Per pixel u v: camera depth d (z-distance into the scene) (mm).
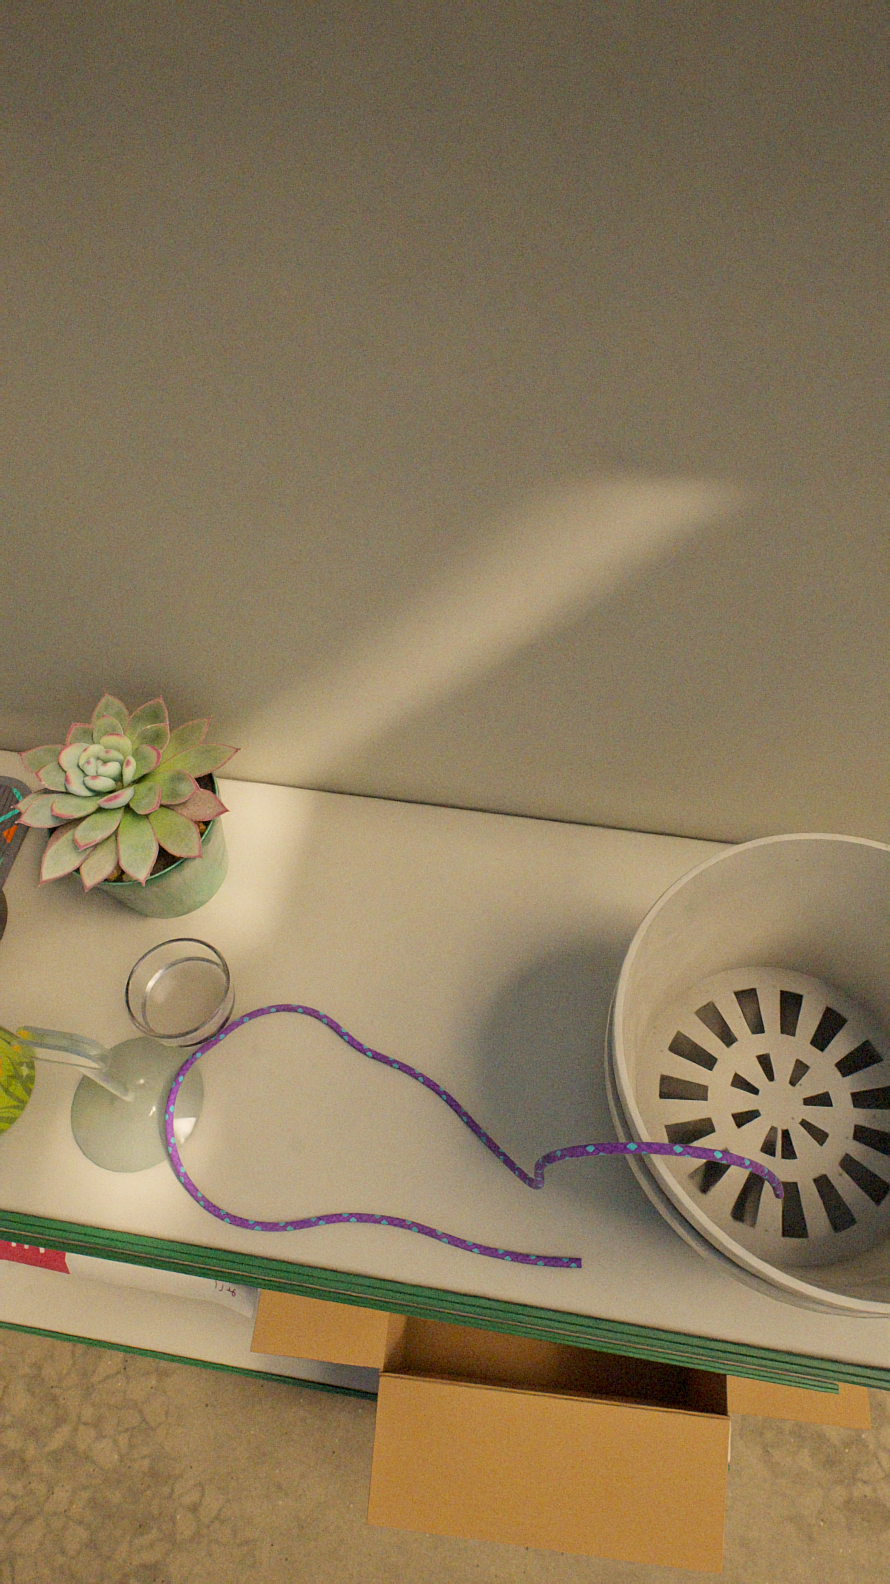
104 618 478
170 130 272
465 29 240
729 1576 1085
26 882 565
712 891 419
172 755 508
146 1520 1124
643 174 262
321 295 309
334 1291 787
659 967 432
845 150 250
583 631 429
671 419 327
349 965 534
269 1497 1132
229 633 472
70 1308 1135
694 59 238
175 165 281
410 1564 1097
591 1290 448
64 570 451
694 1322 440
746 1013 505
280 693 511
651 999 445
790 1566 1088
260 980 530
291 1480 1140
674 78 242
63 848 473
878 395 307
